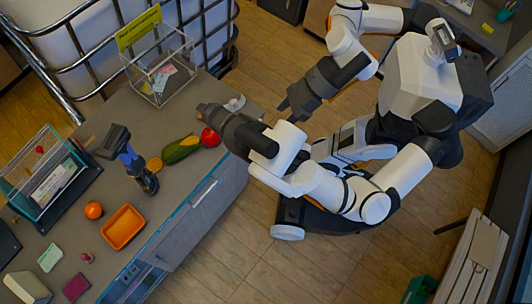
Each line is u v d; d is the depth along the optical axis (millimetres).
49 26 905
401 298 1779
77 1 1027
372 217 668
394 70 863
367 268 1847
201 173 1049
